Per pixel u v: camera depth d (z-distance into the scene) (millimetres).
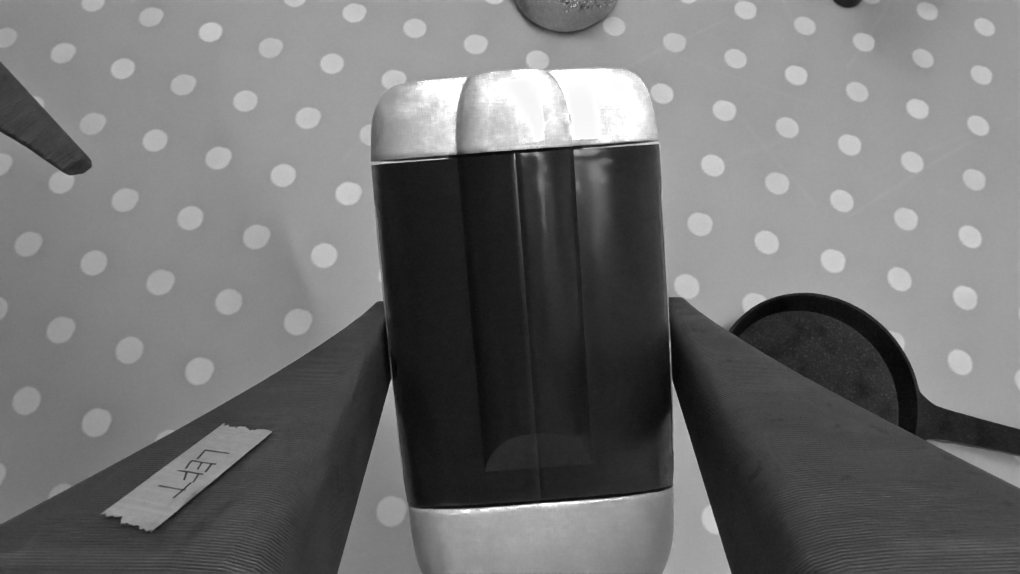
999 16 563
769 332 469
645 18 543
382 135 98
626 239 98
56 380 437
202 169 486
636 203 98
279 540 68
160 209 475
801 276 484
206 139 493
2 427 427
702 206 497
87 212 472
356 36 525
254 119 500
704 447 94
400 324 101
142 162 485
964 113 532
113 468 76
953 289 487
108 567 62
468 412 100
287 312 458
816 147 516
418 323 100
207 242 470
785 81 532
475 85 92
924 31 554
